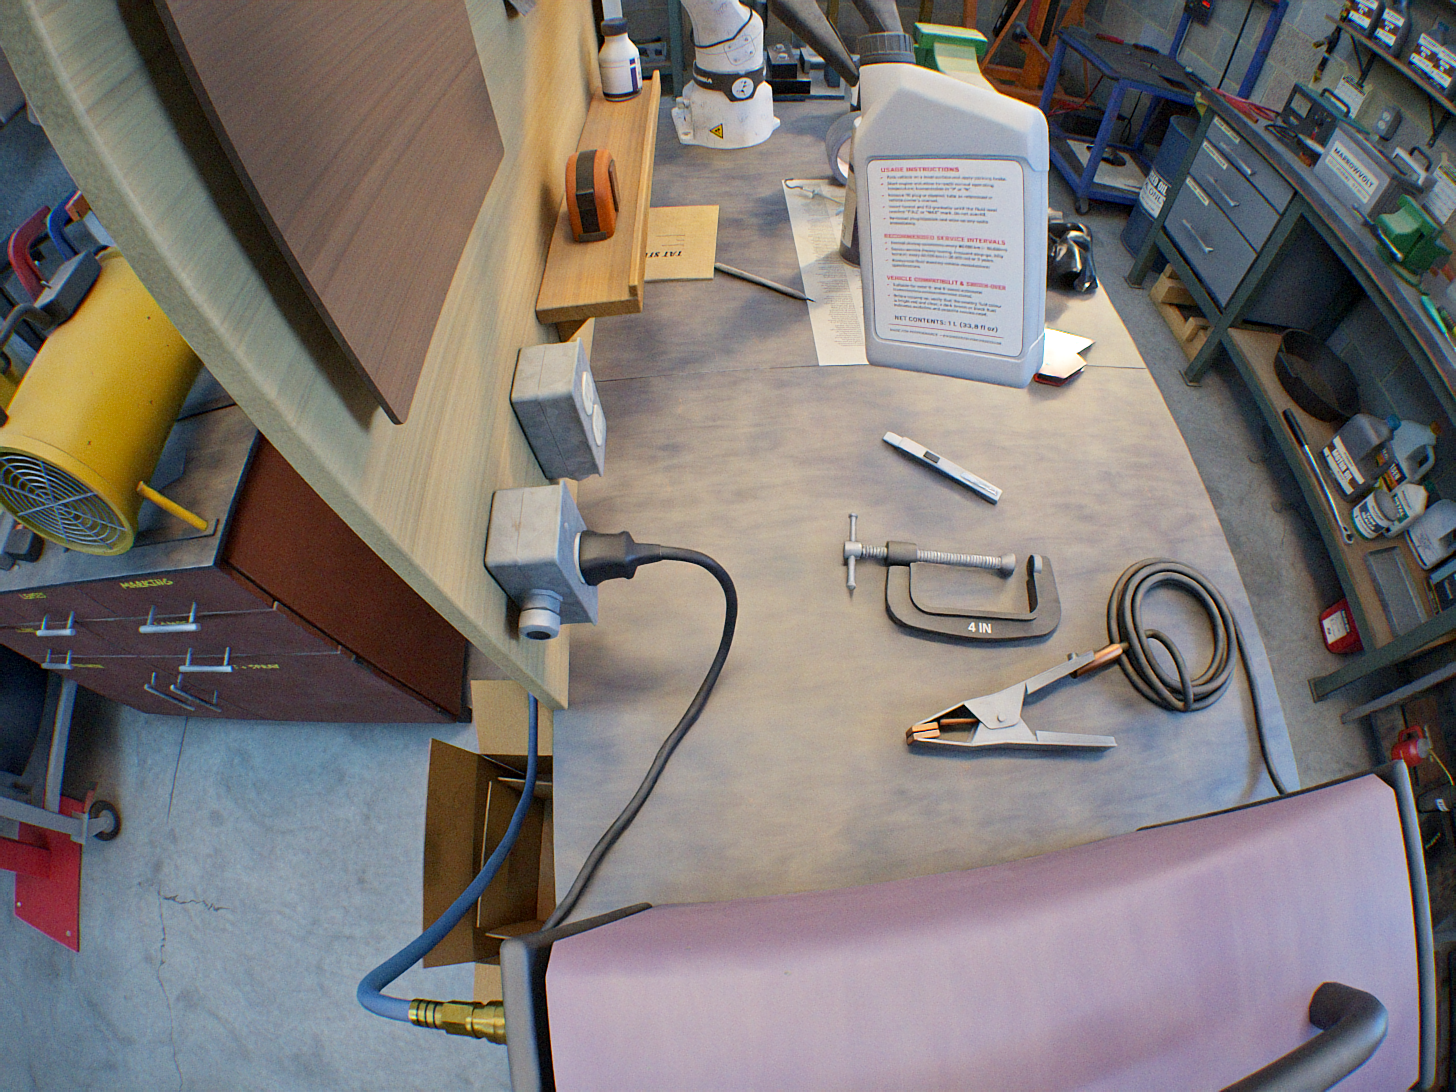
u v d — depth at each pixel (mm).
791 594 580
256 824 1230
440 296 259
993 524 618
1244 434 1864
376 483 242
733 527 611
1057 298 786
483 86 284
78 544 500
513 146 407
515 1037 171
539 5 425
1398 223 897
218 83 96
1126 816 486
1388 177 937
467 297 343
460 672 1364
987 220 381
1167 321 2095
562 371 433
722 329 734
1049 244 781
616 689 537
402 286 222
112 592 626
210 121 100
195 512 613
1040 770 508
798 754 515
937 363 465
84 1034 805
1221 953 183
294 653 886
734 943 202
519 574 376
